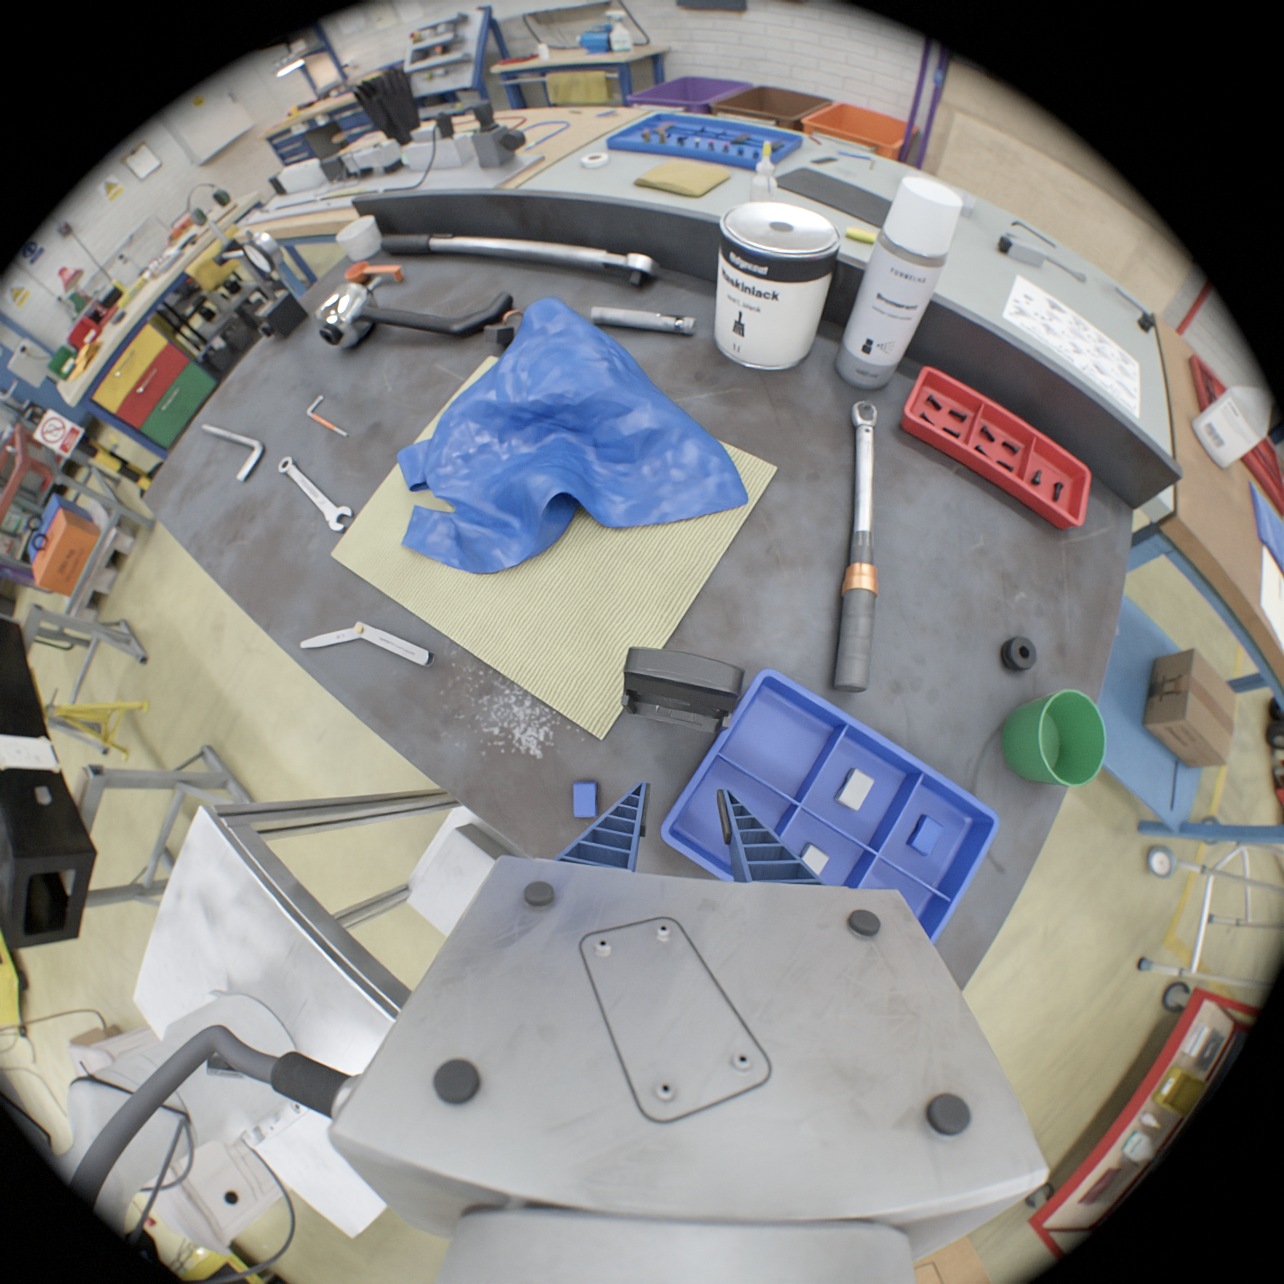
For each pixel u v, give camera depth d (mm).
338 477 454
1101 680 297
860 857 308
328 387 492
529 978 63
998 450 345
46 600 2013
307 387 501
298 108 1420
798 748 331
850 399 379
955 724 317
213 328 1867
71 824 792
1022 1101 846
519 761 365
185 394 1538
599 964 66
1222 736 655
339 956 379
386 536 422
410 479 405
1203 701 686
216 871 403
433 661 393
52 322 1476
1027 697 309
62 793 833
